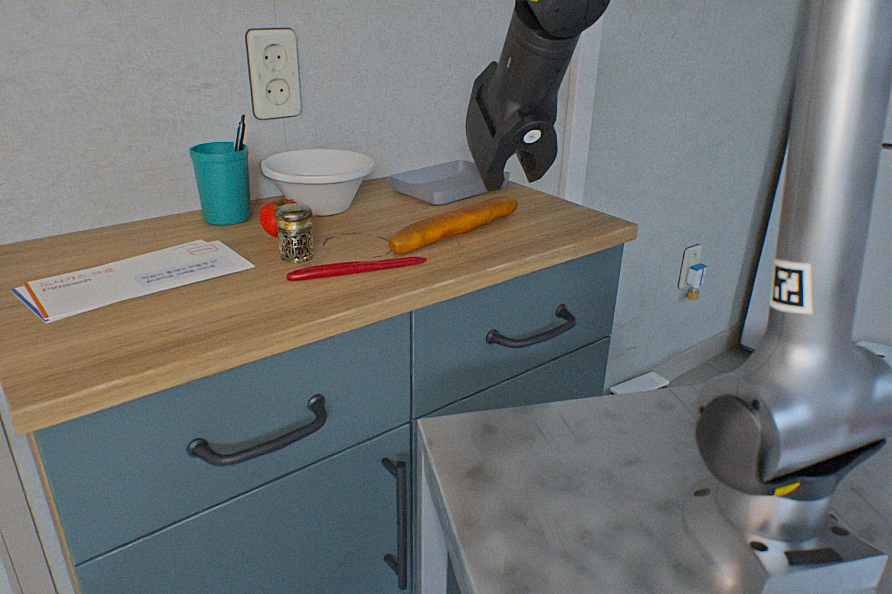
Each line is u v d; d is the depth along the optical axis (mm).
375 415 784
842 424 385
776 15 1741
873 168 354
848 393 387
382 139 1134
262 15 940
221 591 734
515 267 827
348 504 809
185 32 887
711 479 490
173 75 896
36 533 999
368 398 768
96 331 642
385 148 1144
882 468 529
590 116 1403
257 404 676
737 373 400
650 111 1557
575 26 571
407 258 808
